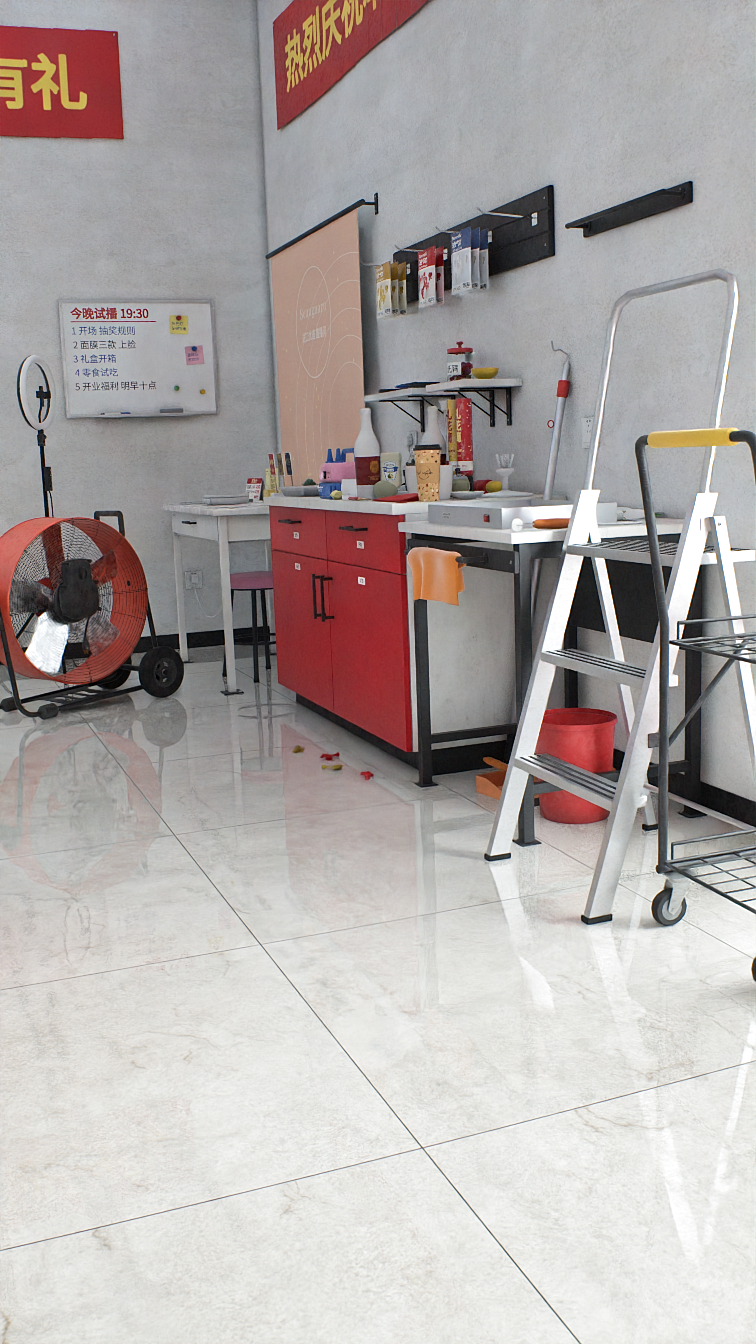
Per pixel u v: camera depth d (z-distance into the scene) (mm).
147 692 4951
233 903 2630
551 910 2522
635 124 3129
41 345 5828
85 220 5815
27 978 2272
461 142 4054
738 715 2985
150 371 6023
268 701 4835
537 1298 1351
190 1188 1588
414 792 3450
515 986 2167
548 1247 1440
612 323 2753
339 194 5151
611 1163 1609
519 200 3691
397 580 3515
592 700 3628
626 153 3181
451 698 3603
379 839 3037
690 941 2332
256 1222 1511
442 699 3593
